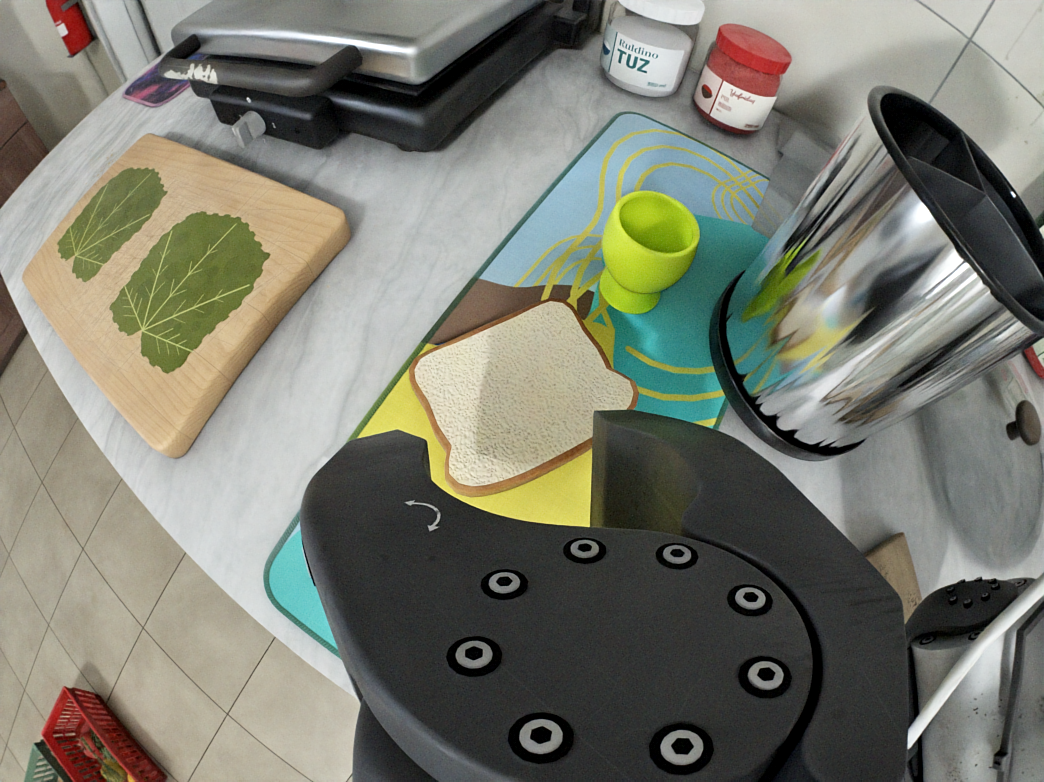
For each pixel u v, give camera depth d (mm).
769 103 342
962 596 126
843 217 160
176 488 232
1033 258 142
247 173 301
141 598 938
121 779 644
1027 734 66
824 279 179
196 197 291
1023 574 234
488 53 326
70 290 255
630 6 316
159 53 1128
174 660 888
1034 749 60
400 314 285
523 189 332
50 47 843
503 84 387
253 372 264
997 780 67
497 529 68
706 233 324
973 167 139
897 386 173
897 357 161
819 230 177
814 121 397
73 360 256
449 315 283
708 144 373
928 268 128
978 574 236
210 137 351
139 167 307
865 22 274
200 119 363
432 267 300
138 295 256
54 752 565
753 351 240
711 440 97
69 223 282
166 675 866
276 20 257
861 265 156
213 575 216
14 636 778
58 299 251
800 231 193
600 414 134
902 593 222
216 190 294
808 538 60
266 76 237
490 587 55
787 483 75
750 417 259
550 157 348
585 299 294
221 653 920
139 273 263
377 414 257
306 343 274
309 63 275
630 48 346
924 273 131
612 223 241
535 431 244
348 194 322
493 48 329
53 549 933
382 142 347
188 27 271
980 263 108
